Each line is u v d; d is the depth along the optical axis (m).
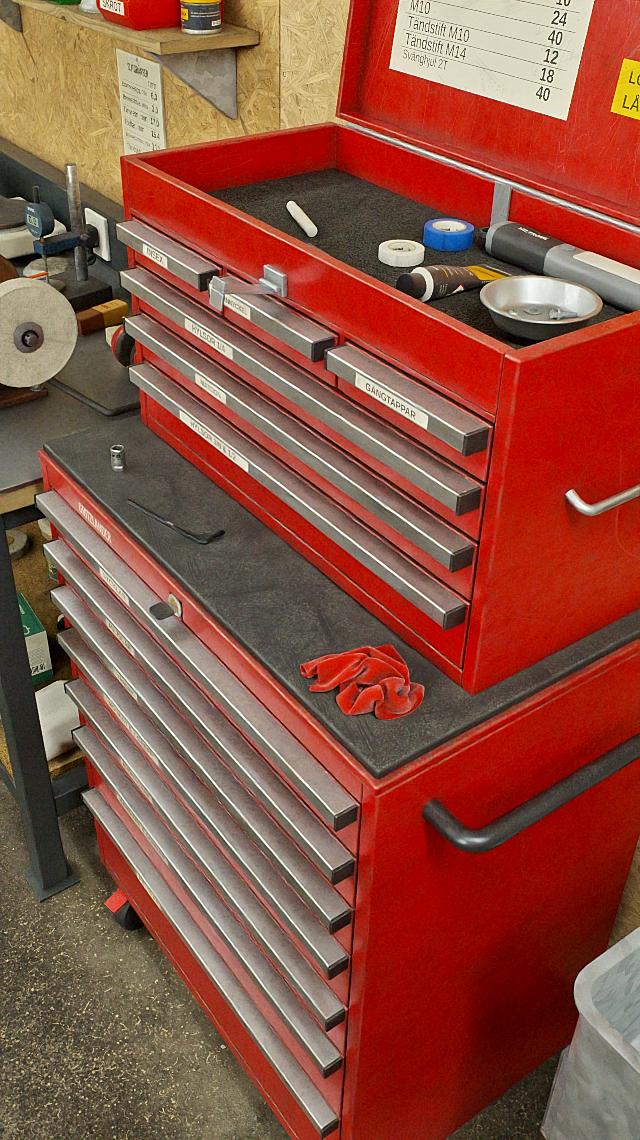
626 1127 1.046
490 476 0.903
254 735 1.084
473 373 0.878
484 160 1.236
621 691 1.152
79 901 1.993
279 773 1.125
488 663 1.021
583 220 1.117
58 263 2.132
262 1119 1.675
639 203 1.105
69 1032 1.785
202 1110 1.684
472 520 0.943
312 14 1.495
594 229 1.110
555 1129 1.163
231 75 1.685
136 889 1.770
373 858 1.013
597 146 1.130
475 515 0.937
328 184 1.363
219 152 1.314
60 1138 1.646
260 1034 1.424
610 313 1.046
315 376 1.080
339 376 0.994
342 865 1.041
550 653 1.082
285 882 1.214
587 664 1.089
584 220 1.116
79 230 1.981
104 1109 1.683
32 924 1.951
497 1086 1.549
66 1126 1.660
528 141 1.201
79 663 1.514
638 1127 1.029
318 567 1.196
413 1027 1.264
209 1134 1.655
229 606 1.142
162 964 1.890
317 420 1.096
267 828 1.176
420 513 0.994
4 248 2.144
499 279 1.015
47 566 2.432
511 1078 1.568
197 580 1.178
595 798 1.251
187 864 1.472
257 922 1.285
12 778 1.941
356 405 1.032
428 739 0.989
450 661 1.047
